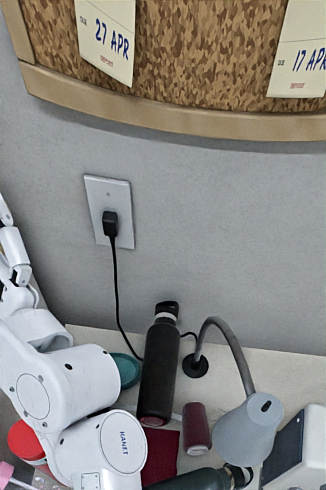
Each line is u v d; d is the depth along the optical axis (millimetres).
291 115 495
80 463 412
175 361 770
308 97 463
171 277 764
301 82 462
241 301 803
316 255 673
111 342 839
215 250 687
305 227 626
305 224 622
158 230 663
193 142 536
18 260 382
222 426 502
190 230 655
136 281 788
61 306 905
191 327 912
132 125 532
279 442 598
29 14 478
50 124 551
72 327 846
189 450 740
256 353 837
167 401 739
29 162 598
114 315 908
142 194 607
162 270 749
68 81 499
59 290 851
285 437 571
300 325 855
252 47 461
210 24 454
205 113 497
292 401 812
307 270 705
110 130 541
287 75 462
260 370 828
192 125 507
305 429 505
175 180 581
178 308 813
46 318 404
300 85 462
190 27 456
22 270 387
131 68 460
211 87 483
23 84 528
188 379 821
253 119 497
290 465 531
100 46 464
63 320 959
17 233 381
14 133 572
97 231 674
